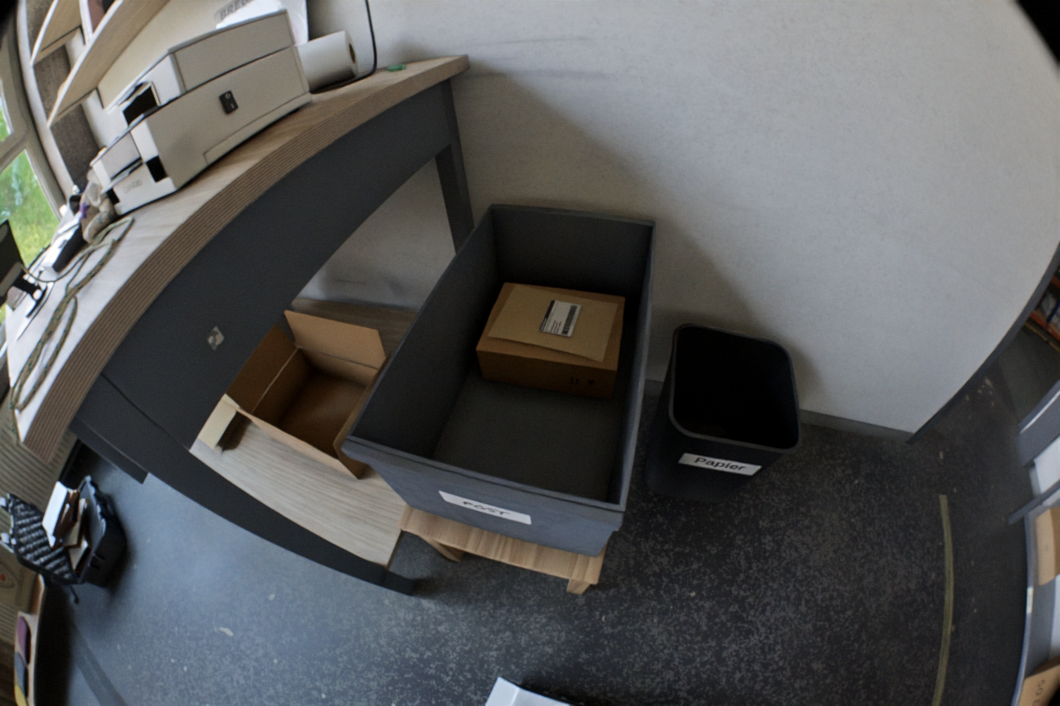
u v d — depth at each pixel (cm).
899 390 77.0
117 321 16.6
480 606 81.8
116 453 21.4
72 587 69.5
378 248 98.9
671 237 72.8
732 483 78.5
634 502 94.6
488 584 85.0
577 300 74.4
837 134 42.3
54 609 59.1
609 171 65.8
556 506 36.6
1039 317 103.1
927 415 78.0
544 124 61.6
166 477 24.1
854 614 64.1
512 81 56.0
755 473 71.8
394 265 102.7
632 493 96.1
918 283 53.4
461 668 72.5
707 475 78.3
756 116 47.2
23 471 69.3
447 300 62.2
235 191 24.1
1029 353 97.3
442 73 47.5
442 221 86.4
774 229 62.3
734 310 81.3
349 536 72.3
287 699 64.5
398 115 45.8
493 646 75.6
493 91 58.4
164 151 22.5
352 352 84.8
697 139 54.9
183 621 73.9
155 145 21.3
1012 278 34.2
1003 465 69.7
